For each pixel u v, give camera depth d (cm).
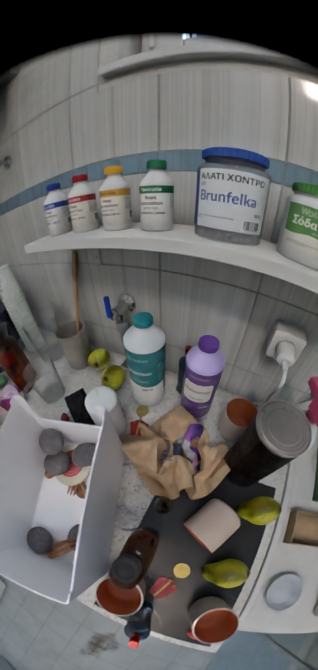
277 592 23.5
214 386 39.6
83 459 37.0
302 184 11.4
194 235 21.9
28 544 26.9
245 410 47.4
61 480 37.6
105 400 38.8
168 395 55.2
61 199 23.9
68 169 23.9
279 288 29.8
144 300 45.4
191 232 23.4
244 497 38.2
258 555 30.0
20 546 26.4
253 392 51.7
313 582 23.1
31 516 32.4
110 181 19.1
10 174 24.8
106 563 28.1
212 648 16.7
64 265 46.0
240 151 10.7
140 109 11.8
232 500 38.0
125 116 13.3
